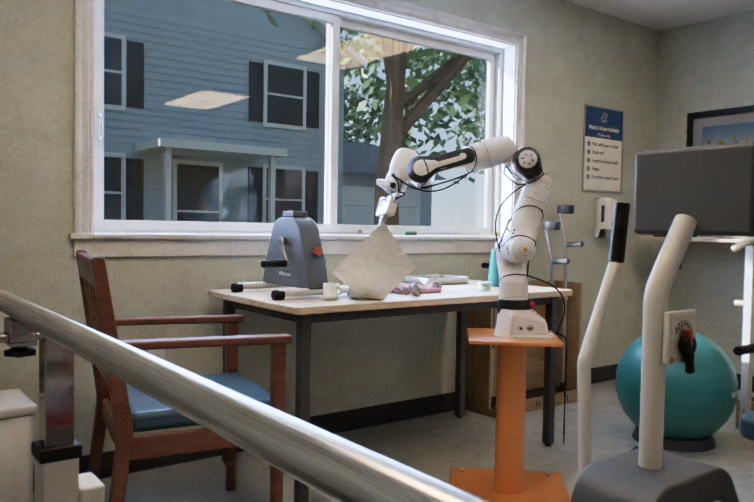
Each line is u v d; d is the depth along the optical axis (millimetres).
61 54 2688
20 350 1254
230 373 2660
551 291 3226
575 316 4351
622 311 4932
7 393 2471
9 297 1309
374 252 2753
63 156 2707
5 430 2276
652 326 1362
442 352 3927
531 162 2628
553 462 3123
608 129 4746
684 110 4923
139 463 2928
